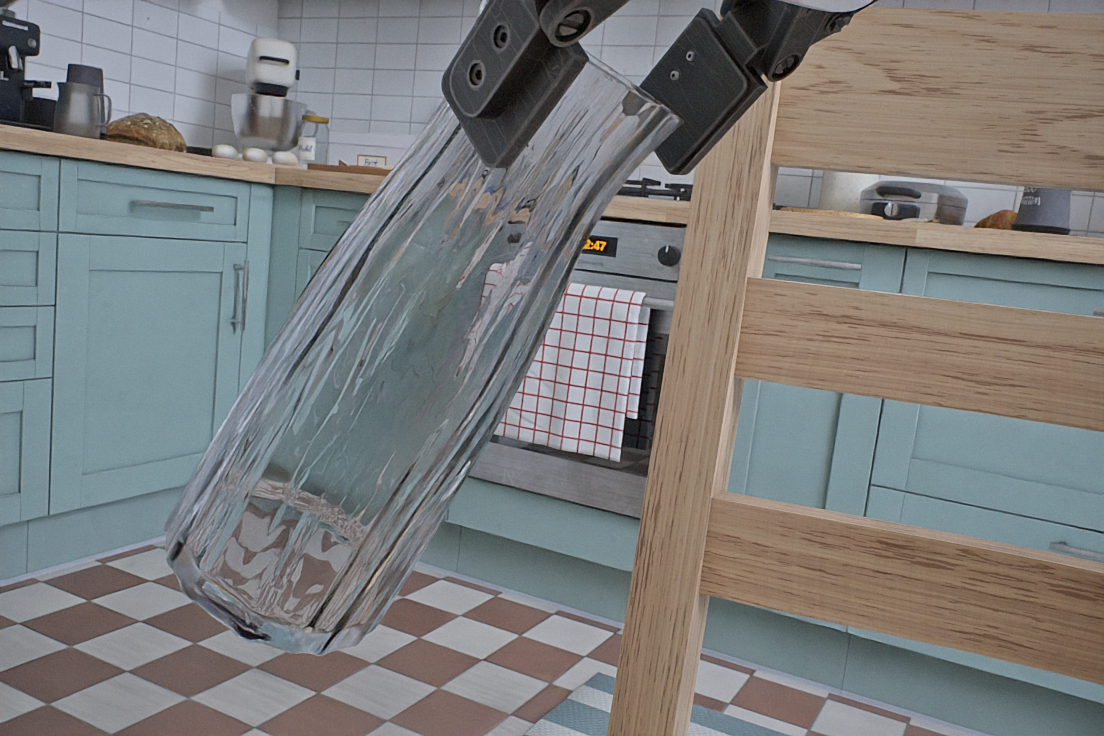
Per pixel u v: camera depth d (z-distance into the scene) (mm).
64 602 1931
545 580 2183
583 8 215
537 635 2019
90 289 1983
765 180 482
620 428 1888
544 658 1914
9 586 1978
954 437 1705
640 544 496
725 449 495
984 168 454
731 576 485
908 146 463
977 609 449
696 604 490
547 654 1933
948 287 1690
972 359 450
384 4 2874
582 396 1922
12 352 1855
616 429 1894
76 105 1916
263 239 2375
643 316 1902
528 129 241
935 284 1699
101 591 2002
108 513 2180
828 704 1848
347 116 2970
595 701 1746
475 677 1802
